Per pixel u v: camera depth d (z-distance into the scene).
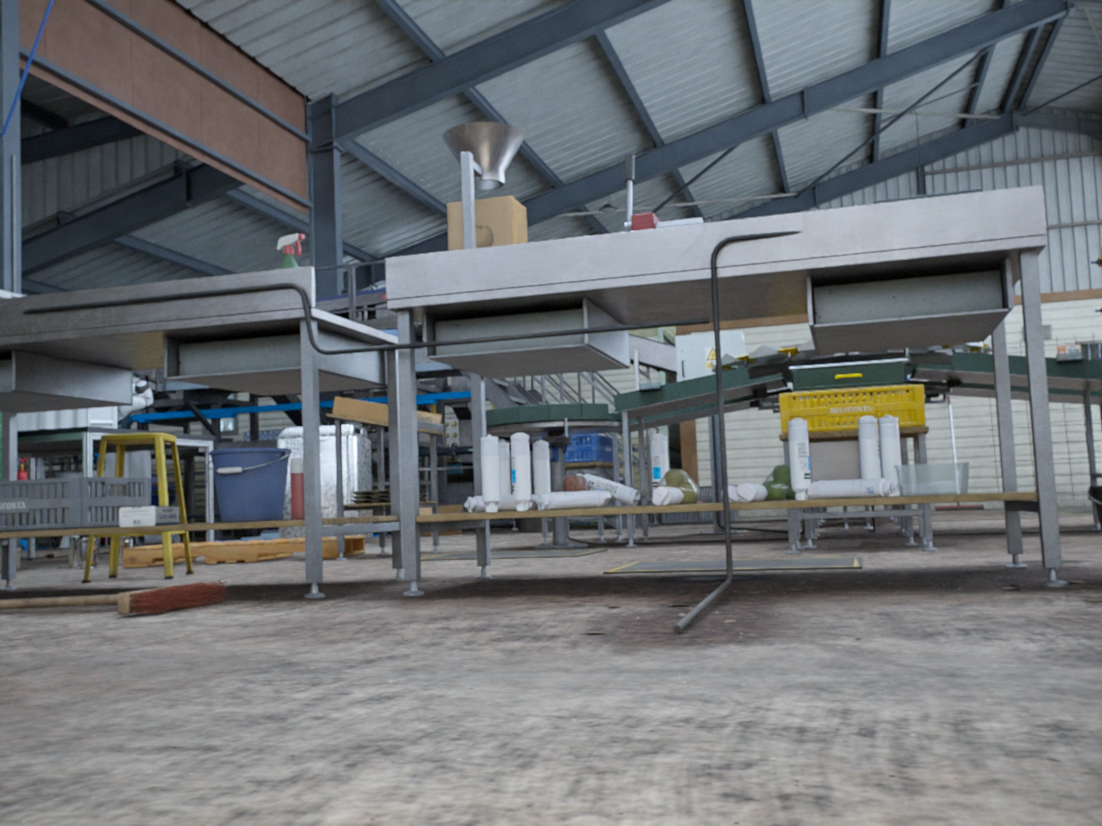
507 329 3.335
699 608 2.286
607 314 3.482
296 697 1.511
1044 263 23.570
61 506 3.752
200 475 16.198
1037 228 2.790
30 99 15.233
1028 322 2.808
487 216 3.392
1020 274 2.840
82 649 2.211
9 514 3.812
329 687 1.585
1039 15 18.095
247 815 0.926
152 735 1.290
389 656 1.894
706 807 0.892
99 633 2.518
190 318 3.464
